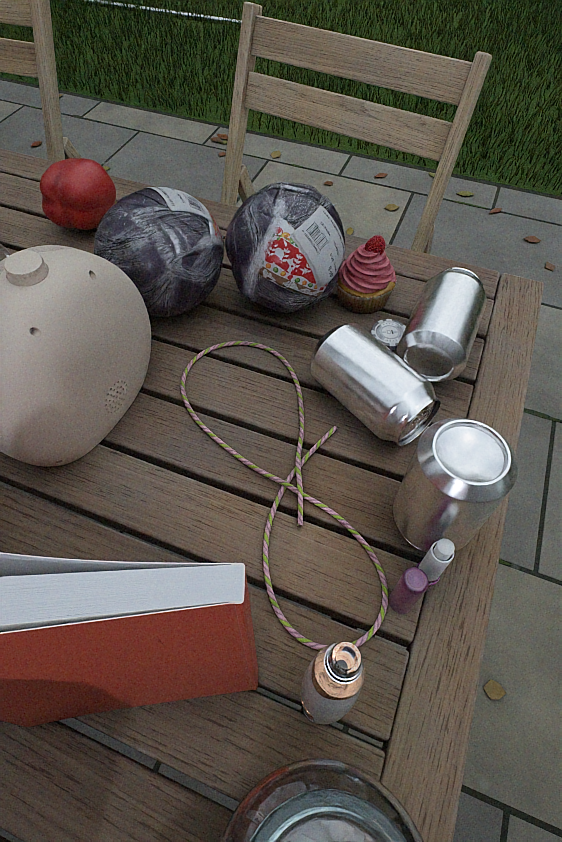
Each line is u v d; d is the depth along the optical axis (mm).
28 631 189
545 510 1253
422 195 2001
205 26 2885
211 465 469
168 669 274
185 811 327
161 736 350
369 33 2890
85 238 653
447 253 1803
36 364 373
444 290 509
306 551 424
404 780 337
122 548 424
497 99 2455
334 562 418
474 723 998
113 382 455
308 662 377
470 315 497
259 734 351
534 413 1414
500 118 2291
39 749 345
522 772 954
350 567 416
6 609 192
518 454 1341
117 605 193
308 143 2216
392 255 639
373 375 448
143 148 2181
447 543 354
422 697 364
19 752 344
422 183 2049
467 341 485
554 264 1773
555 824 911
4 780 336
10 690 262
